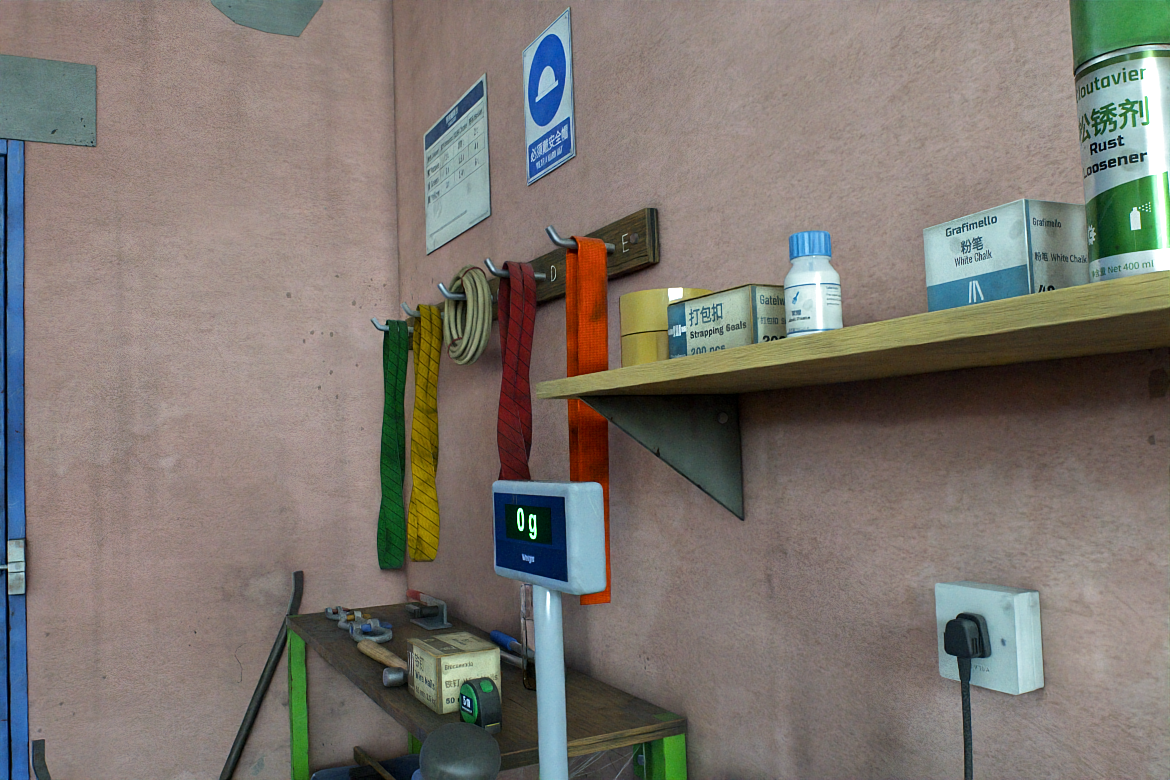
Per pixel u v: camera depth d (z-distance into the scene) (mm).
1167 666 716
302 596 2376
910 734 948
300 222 2438
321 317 2446
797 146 1095
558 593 908
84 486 2170
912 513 945
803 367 779
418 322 2097
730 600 1219
